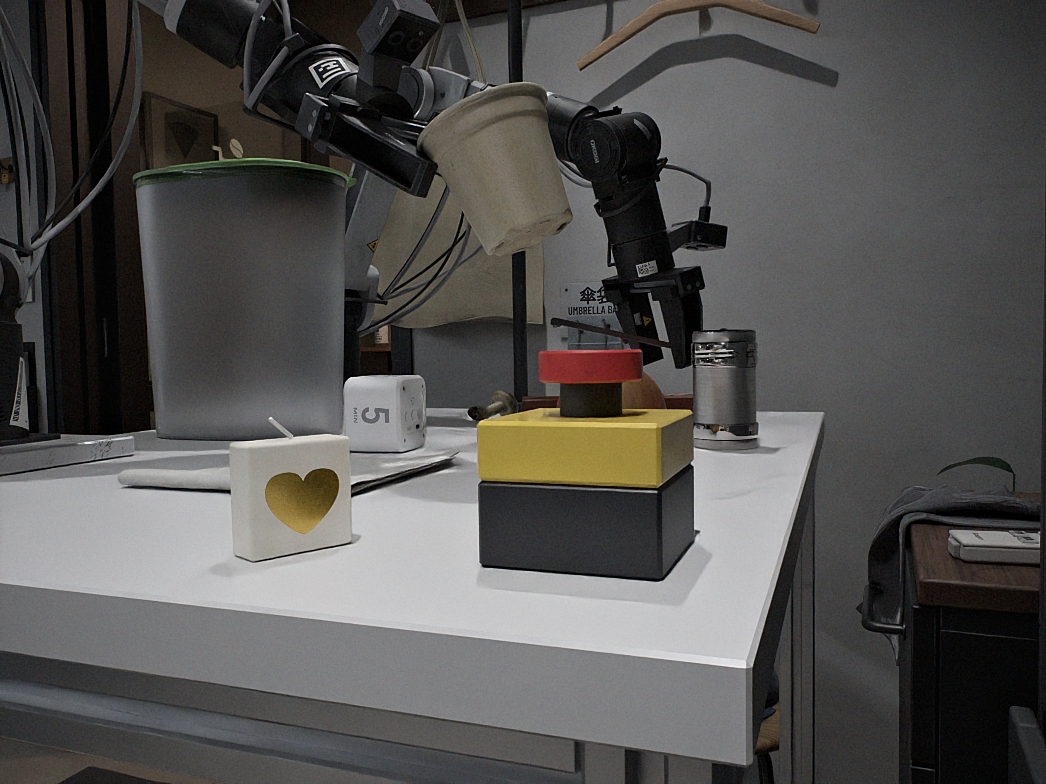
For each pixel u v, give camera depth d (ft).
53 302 6.883
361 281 3.495
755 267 4.711
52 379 6.908
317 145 1.917
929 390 4.402
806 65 4.550
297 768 0.908
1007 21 4.177
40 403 7.007
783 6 4.579
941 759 2.142
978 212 4.271
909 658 2.252
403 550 1.117
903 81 4.371
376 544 1.154
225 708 0.938
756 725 0.739
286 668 0.866
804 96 4.562
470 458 2.059
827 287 4.569
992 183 4.240
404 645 0.815
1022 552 2.218
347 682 0.841
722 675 0.708
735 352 2.120
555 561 0.986
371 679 0.830
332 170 2.575
